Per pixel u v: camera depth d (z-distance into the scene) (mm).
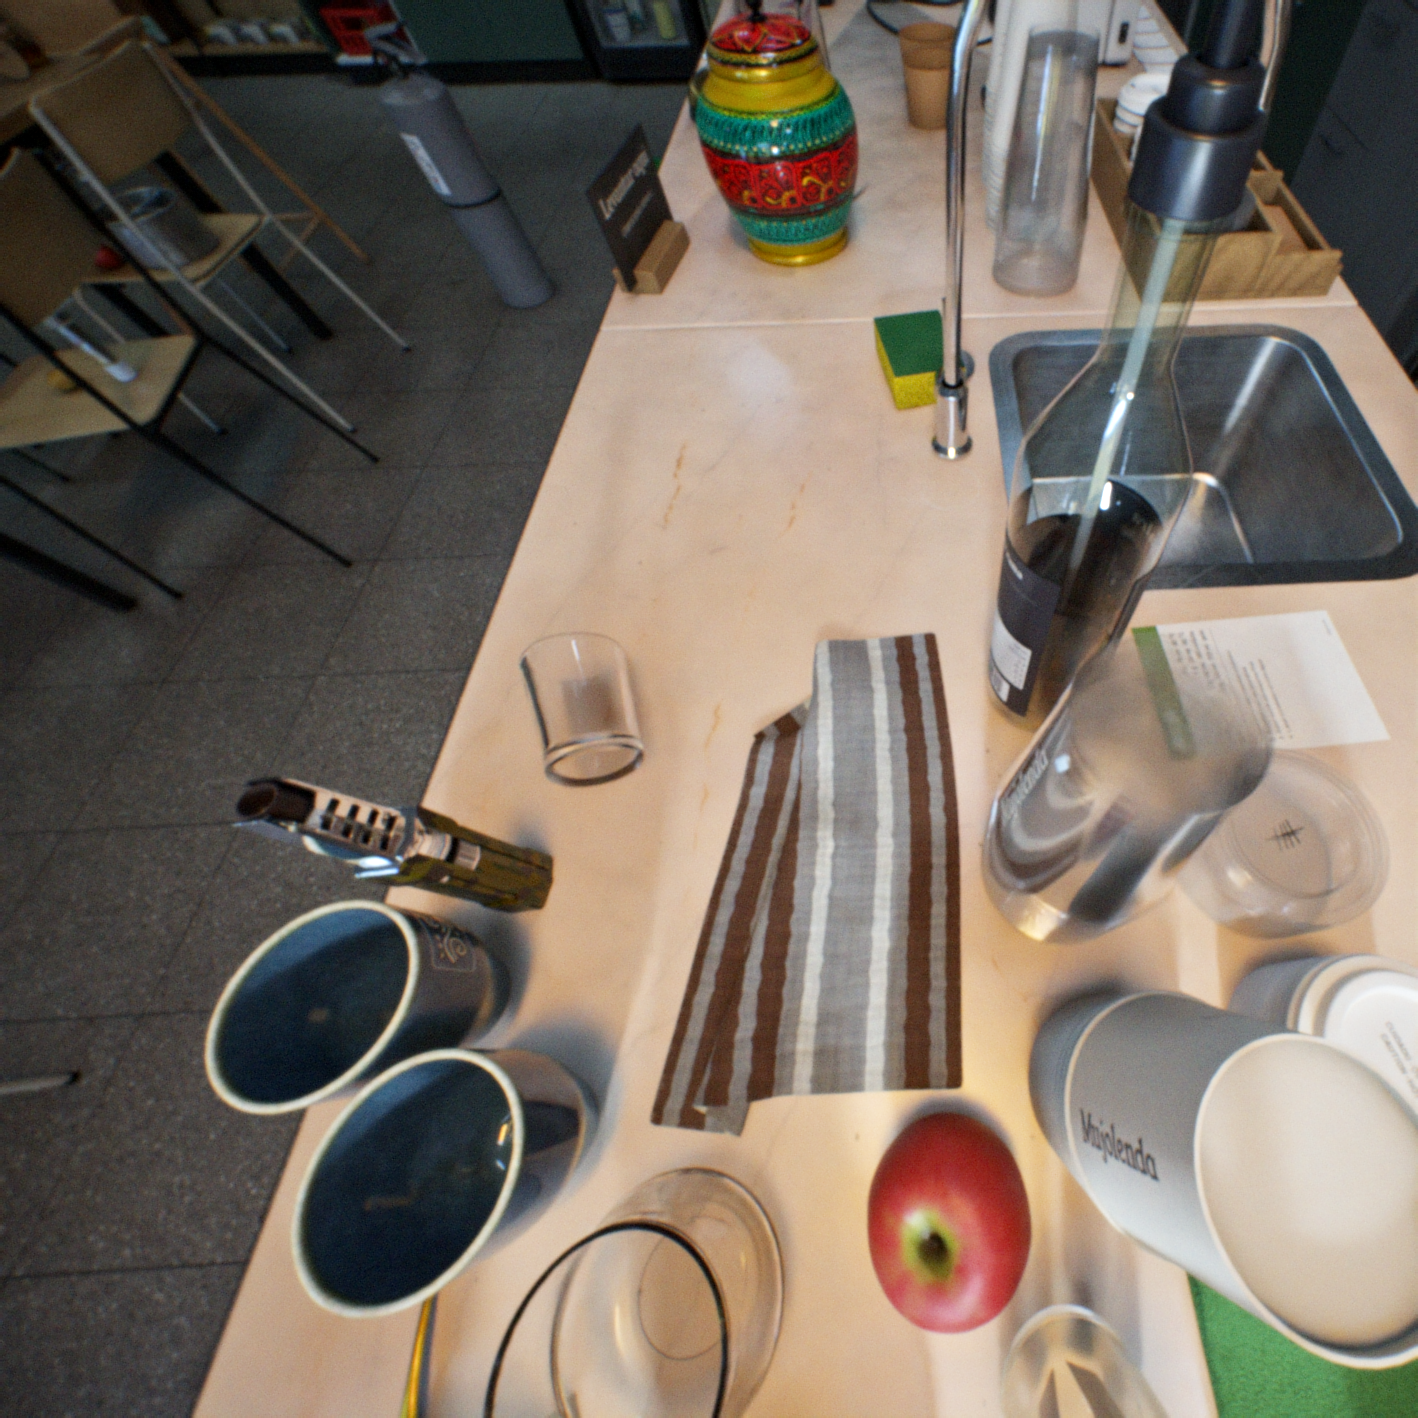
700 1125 287
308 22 3401
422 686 1538
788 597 439
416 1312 257
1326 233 2290
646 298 624
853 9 1051
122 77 1441
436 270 2480
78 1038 1166
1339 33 2173
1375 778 371
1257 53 2616
